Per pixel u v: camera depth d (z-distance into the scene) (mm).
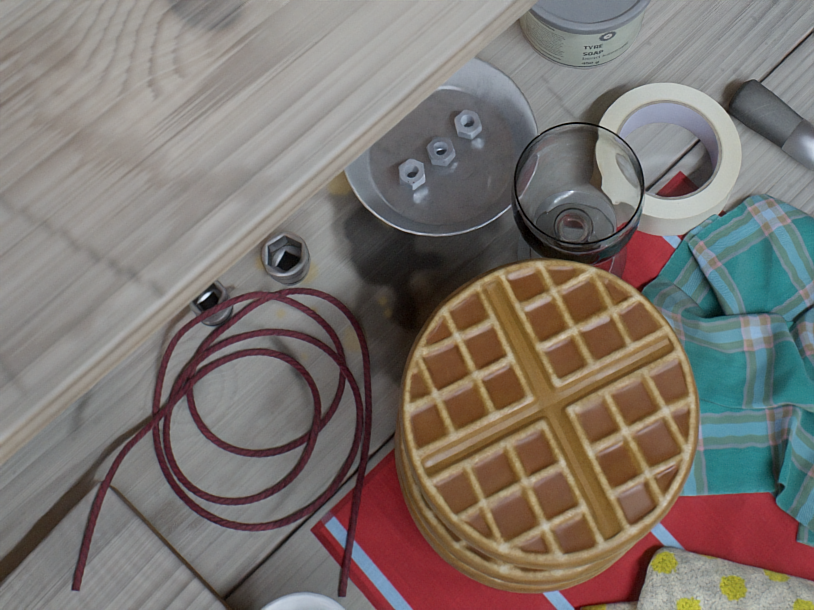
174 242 538
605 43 1080
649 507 791
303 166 552
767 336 1003
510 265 856
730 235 1042
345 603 939
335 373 1010
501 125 1085
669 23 1141
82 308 527
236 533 960
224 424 994
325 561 952
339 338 1022
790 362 977
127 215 544
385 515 964
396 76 571
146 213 544
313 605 875
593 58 1102
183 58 575
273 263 1030
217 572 949
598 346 833
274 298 1015
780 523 960
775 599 904
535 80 1117
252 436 990
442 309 843
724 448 982
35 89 569
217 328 1026
